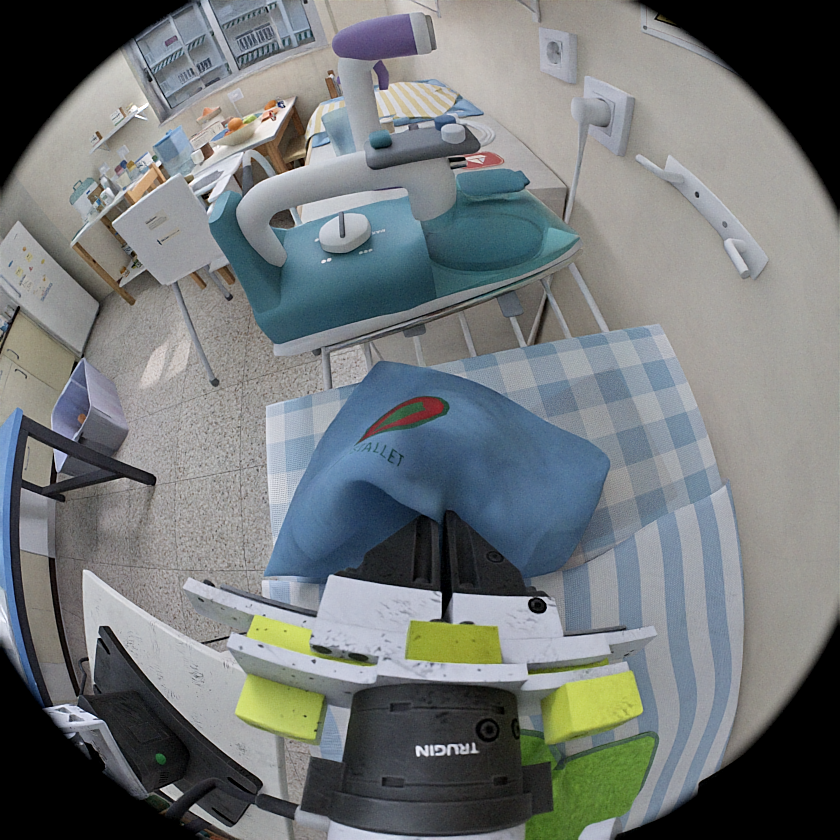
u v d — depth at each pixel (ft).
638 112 0.582
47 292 4.362
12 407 3.420
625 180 0.866
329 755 0.515
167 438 4.476
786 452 0.470
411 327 0.959
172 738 0.400
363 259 0.776
